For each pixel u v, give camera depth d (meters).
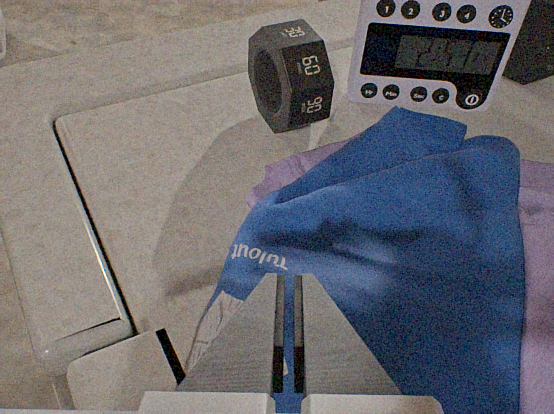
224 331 0.121
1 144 0.381
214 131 0.403
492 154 0.359
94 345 0.296
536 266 0.307
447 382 0.273
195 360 0.268
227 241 0.338
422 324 0.285
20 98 0.415
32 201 0.350
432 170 0.338
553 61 0.435
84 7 2.278
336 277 0.293
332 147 0.393
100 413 0.078
